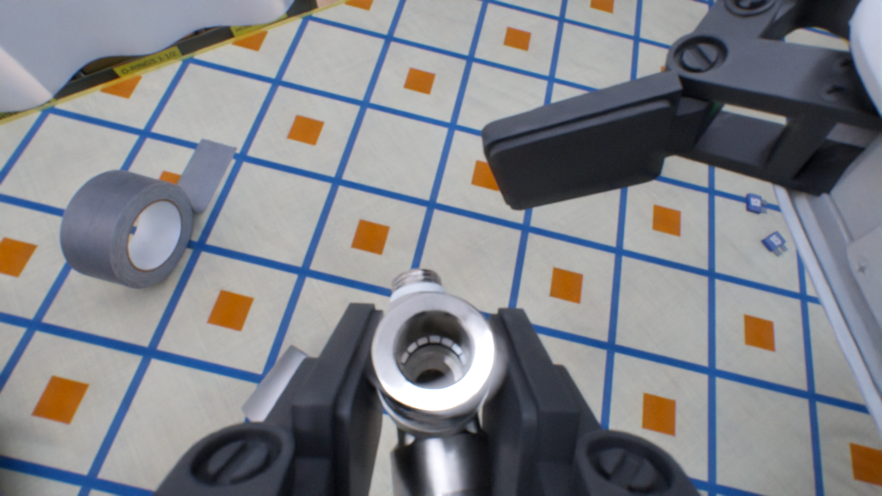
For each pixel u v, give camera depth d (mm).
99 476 279
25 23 330
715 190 406
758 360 352
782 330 364
